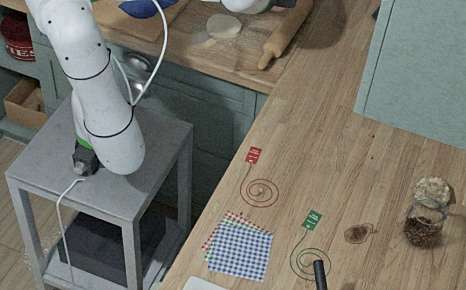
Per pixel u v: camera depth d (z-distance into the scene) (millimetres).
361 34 2210
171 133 2124
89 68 1518
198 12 2234
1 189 2859
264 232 1695
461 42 1098
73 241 2340
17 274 2609
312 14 2262
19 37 2585
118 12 2185
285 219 1725
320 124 1943
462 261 1658
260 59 2050
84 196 1951
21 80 2943
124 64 2283
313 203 1763
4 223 2752
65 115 2146
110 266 2288
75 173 2002
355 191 1796
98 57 1516
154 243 2412
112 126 1673
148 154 2064
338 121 1955
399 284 1624
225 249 1656
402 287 1619
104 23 2157
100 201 1943
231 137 2333
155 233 2384
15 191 2035
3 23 2631
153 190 1995
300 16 2174
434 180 1800
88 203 1936
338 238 1698
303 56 2125
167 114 2382
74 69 1515
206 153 2431
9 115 2917
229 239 1675
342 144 1899
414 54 1147
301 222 1722
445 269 1658
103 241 2347
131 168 1801
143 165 2036
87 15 1480
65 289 2370
